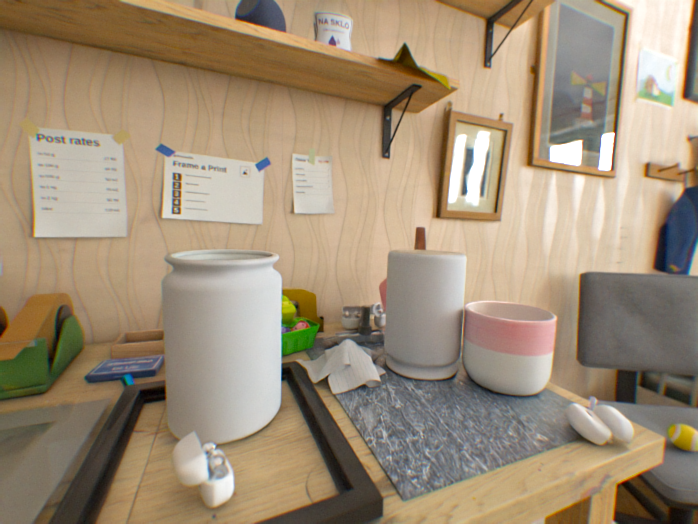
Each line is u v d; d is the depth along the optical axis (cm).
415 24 88.5
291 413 43.0
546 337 46.9
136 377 51.4
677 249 141.4
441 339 52.0
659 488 77.9
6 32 57.2
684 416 105.3
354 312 80.6
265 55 63.0
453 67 94.6
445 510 28.6
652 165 136.4
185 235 71.3
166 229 69.8
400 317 53.6
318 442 36.2
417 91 77.0
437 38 91.6
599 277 115.2
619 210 132.9
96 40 59.6
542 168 113.0
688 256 141.3
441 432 39.4
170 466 32.9
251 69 68.7
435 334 51.7
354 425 40.6
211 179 72.1
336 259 85.9
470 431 39.8
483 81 99.4
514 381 47.2
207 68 68.8
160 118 67.4
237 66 67.6
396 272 53.9
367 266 89.7
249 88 73.6
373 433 38.8
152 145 67.3
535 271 116.6
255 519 27.2
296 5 75.9
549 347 47.5
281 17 62.1
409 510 28.5
